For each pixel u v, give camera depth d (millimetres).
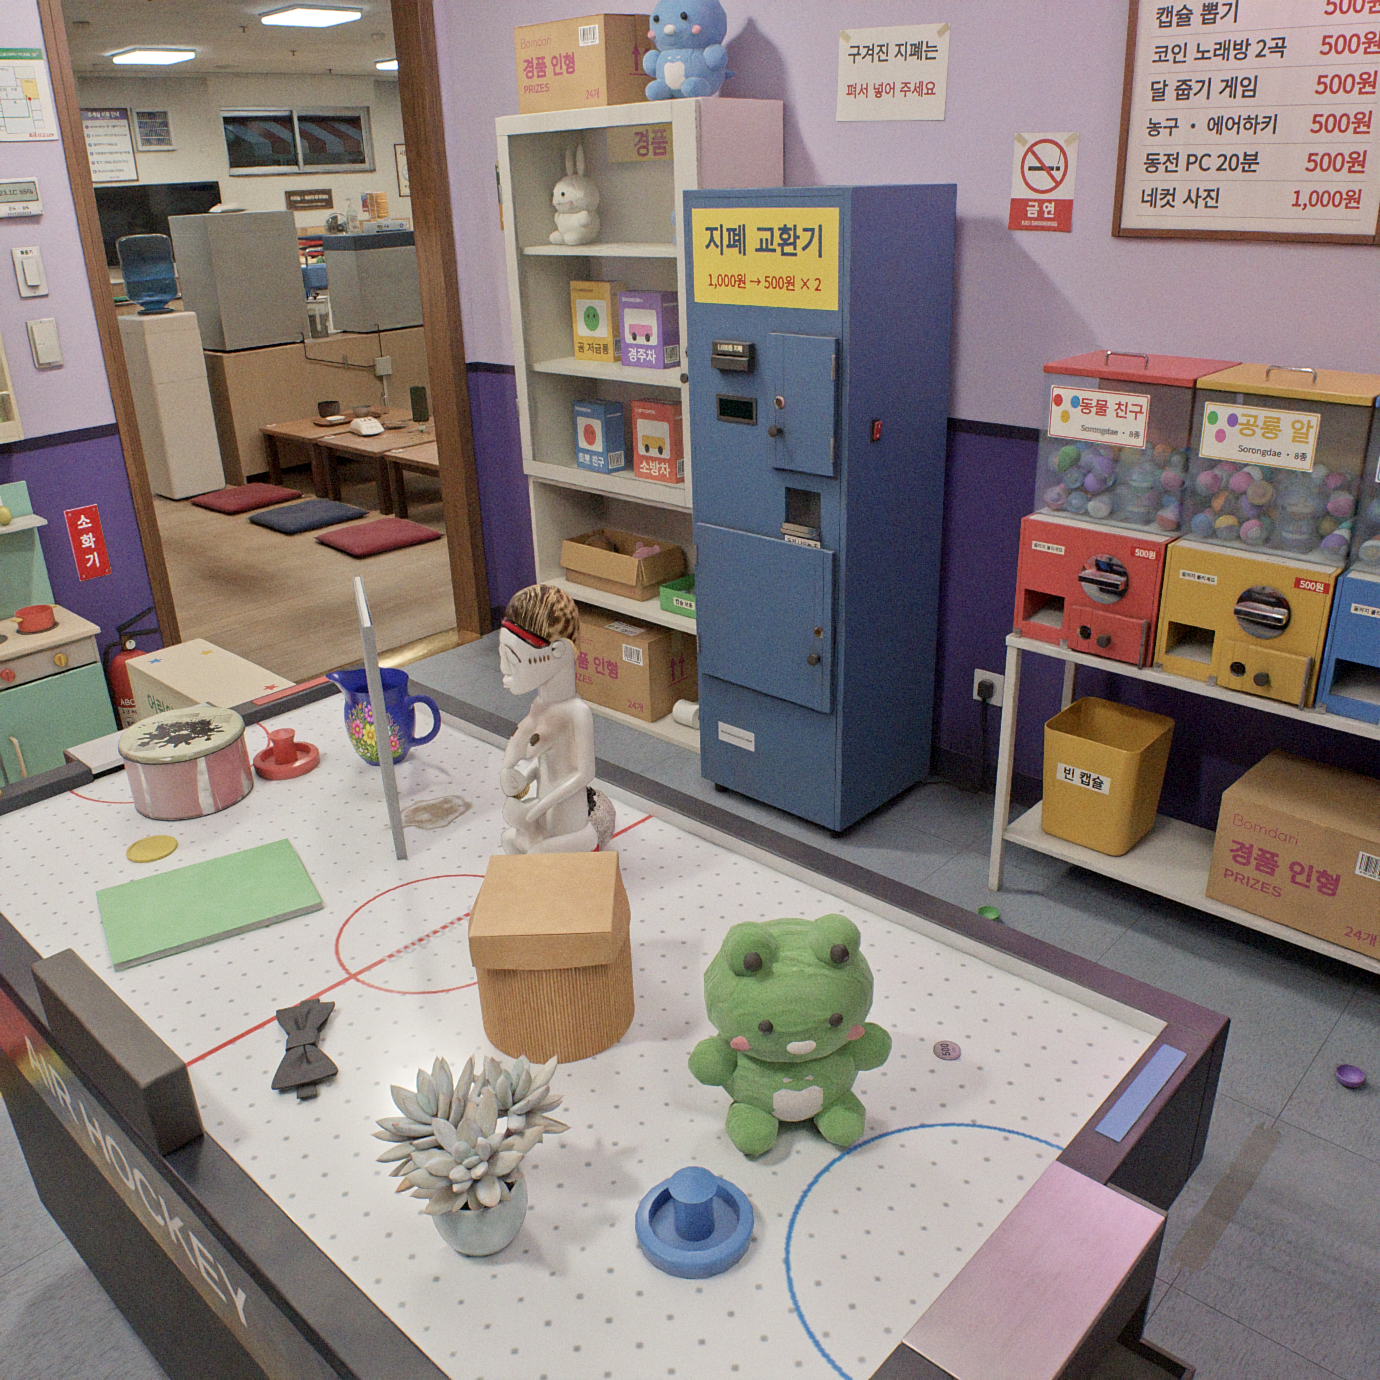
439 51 3633
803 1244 909
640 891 1376
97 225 3028
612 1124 1034
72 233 2999
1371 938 2163
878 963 1236
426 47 3585
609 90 2919
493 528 4264
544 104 3081
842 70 2765
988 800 3104
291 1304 843
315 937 1307
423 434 6199
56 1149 1503
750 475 2738
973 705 3085
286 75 11530
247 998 1209
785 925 985
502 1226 887
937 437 2782
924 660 2996
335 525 5843
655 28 2794
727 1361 817
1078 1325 808
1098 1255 862
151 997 1213
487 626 4352
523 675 1202
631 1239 918
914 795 3143
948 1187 956
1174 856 2533
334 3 7459
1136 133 2357
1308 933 2251
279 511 5947
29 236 2925
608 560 3501
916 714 3034
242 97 11275
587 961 1064
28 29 2796
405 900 1371
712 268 2623
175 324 6162
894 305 2527
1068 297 2573
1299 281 2246
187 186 11029
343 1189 971
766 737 2971
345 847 1485
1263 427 2058
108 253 10663
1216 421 2111
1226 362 2275
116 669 3251
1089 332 2566
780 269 2500
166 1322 1369
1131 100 2342
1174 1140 1058
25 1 2774
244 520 5999
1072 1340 797
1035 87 2473
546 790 1273
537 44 3033
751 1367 812
